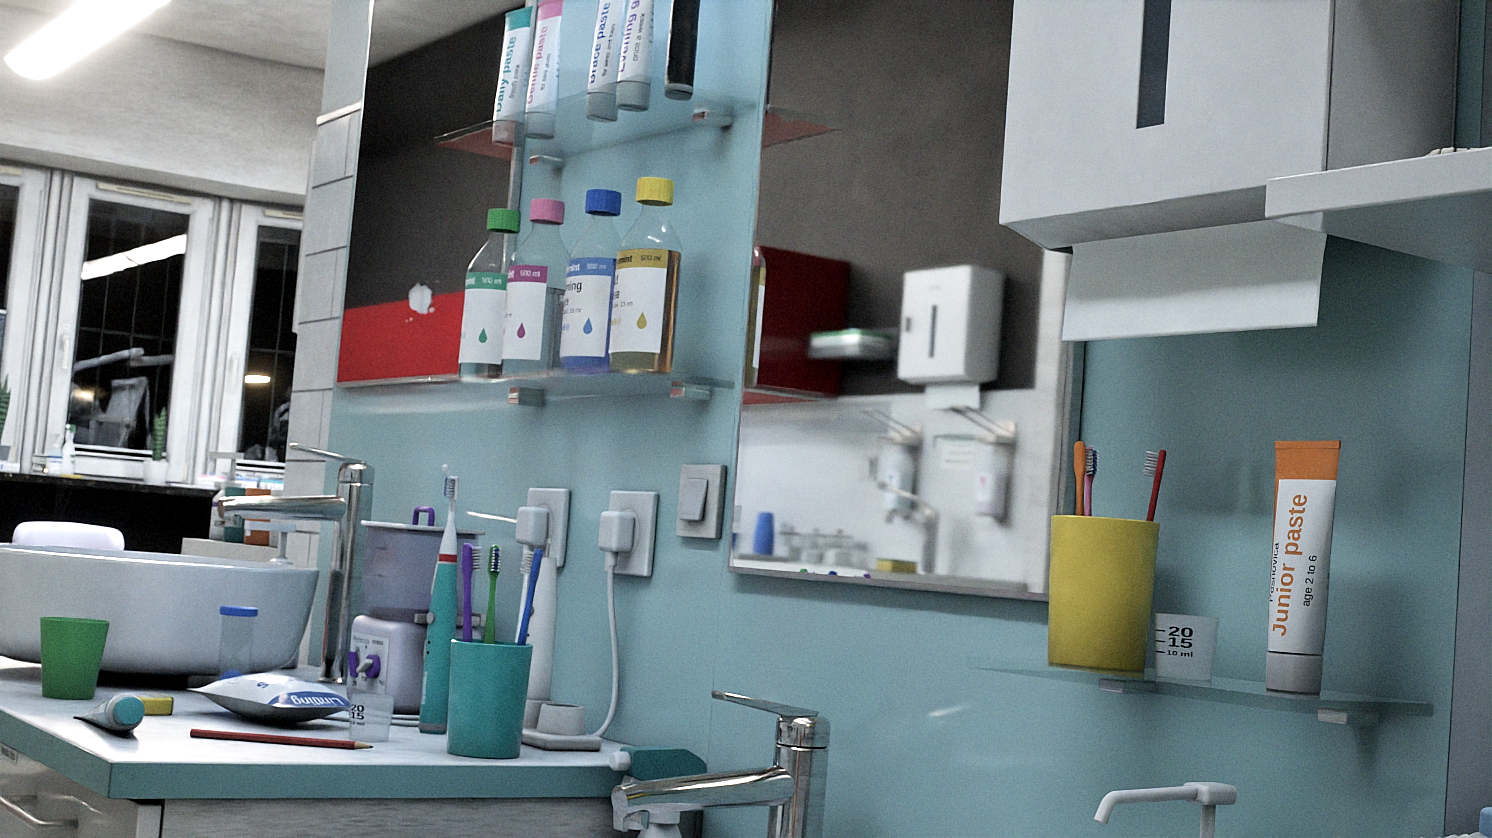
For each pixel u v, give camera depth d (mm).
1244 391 1303
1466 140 1176
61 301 9150
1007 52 1524
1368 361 1220
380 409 2505
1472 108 1175
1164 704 1333
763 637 1739
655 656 1886
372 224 2559
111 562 2033
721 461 1826
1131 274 1287
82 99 8831
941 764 1519
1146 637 1298
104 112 8887
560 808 1709
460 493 2283
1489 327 1149
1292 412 1267
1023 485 1456
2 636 2071
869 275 1643
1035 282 1469
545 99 2069
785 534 1704
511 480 2178
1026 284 1477
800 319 1720
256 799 1552
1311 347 1260
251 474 9496
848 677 1630
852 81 1693
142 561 2041
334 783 1584
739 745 1752
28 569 2044
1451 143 1181
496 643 1769
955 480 1522
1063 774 1407
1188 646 1220
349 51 2748
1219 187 1173
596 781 1724
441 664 1866
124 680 2162
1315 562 1158
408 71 2515
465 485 2274
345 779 1590
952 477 1525
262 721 1852
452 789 1644
